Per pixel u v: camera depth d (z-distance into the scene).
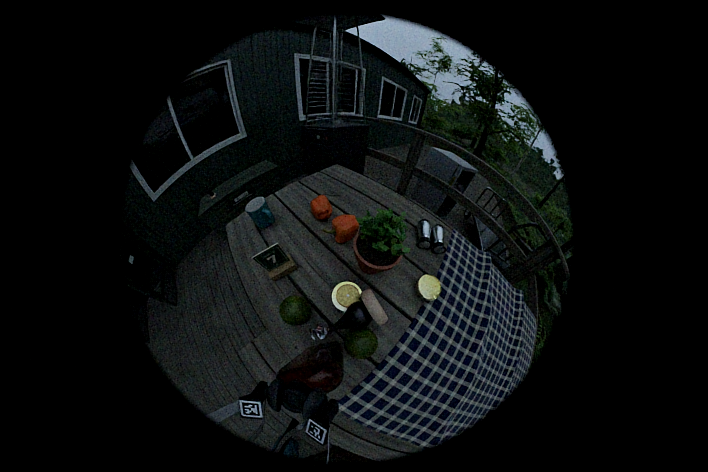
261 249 0.374
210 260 1.059
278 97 0.887
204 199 0.918
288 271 0.323
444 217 1.535
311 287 0.317
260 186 1.205
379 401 0.141
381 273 0.344
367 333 0.206
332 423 0.189
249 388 0.412
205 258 1.065
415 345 0.224
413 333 0.243
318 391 0.064
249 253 0.363
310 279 0.329
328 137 0.777
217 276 0.966
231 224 0.435
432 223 0.463
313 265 0.353
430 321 0.257
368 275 0.340
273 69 0.523
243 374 0.482
